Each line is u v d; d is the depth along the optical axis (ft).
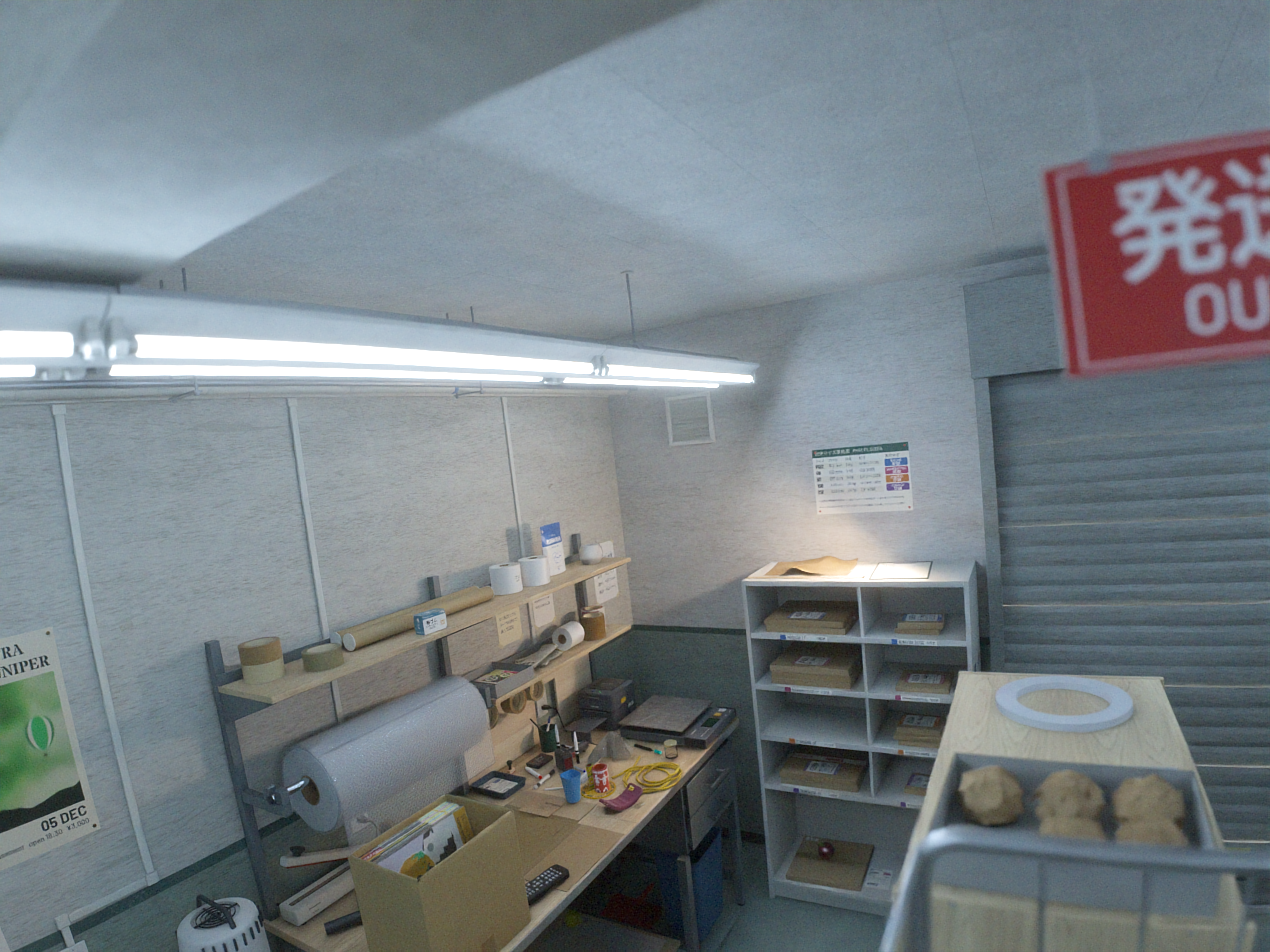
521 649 9.795
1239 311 1.714
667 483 11.747
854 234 6.914
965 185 5.594
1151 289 1.820
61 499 5.066
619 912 10.316
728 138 4.301
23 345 2.589
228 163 2.114
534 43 1.712
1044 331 8.160
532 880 6.442
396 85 1.823
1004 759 3.600
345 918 5.984
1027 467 8.958
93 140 1.785
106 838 5.130
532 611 9.993
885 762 10.014
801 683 9.678
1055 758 3.924
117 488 5.450
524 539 9.977
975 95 3.890
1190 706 8.190
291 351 3.711
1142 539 8.333
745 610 9.870
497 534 9.490
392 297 7.406
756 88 3.658
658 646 12.255
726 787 9.696
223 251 5.153
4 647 4.637
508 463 9.764
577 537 10.862
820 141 4.471
